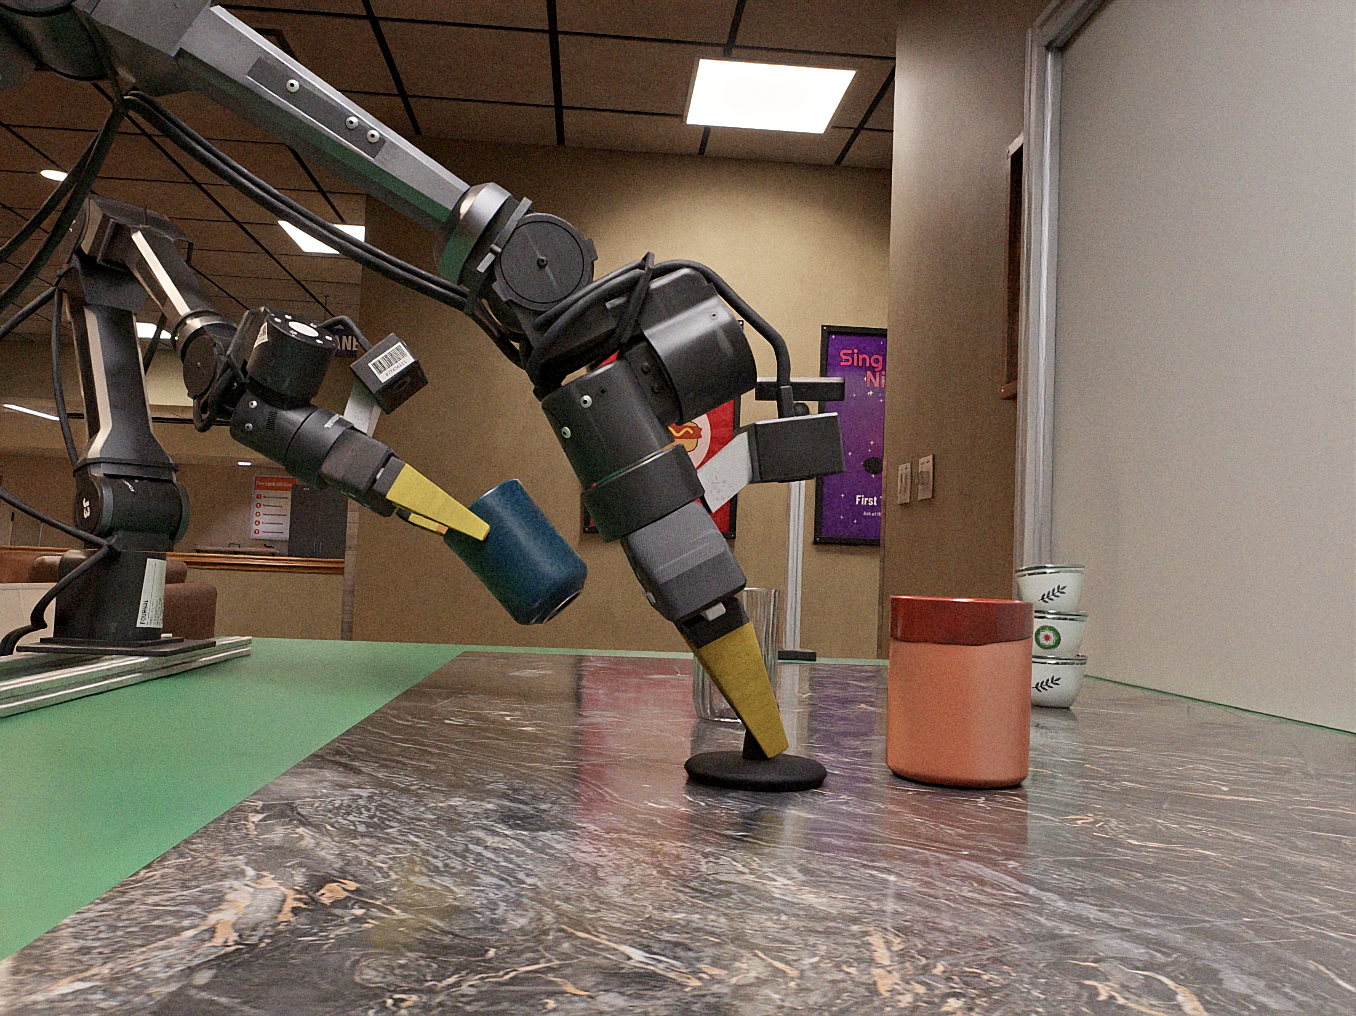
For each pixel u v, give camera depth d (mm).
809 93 4115
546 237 558
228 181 596
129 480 1008
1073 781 629
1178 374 1225
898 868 423
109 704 792
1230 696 1100
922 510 2949
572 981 294
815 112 4281
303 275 7109
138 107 584
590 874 398
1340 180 970
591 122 4478
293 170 5178
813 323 4791
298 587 10564
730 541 4714
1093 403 1432
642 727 774
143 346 9823
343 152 548
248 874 380
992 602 592
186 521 1030
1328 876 438
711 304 580
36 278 7483
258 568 10530
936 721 594
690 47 3802
